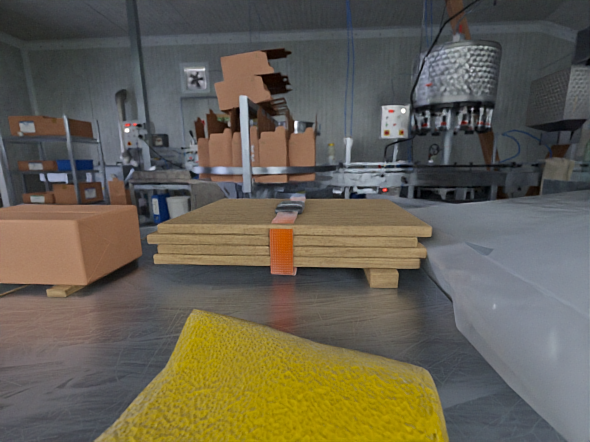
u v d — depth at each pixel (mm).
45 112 5248
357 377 149
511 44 4504
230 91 1814
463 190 2936
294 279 340
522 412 160
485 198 3014
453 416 158
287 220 332
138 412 143
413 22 4379
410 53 4629
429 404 140
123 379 187
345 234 316
